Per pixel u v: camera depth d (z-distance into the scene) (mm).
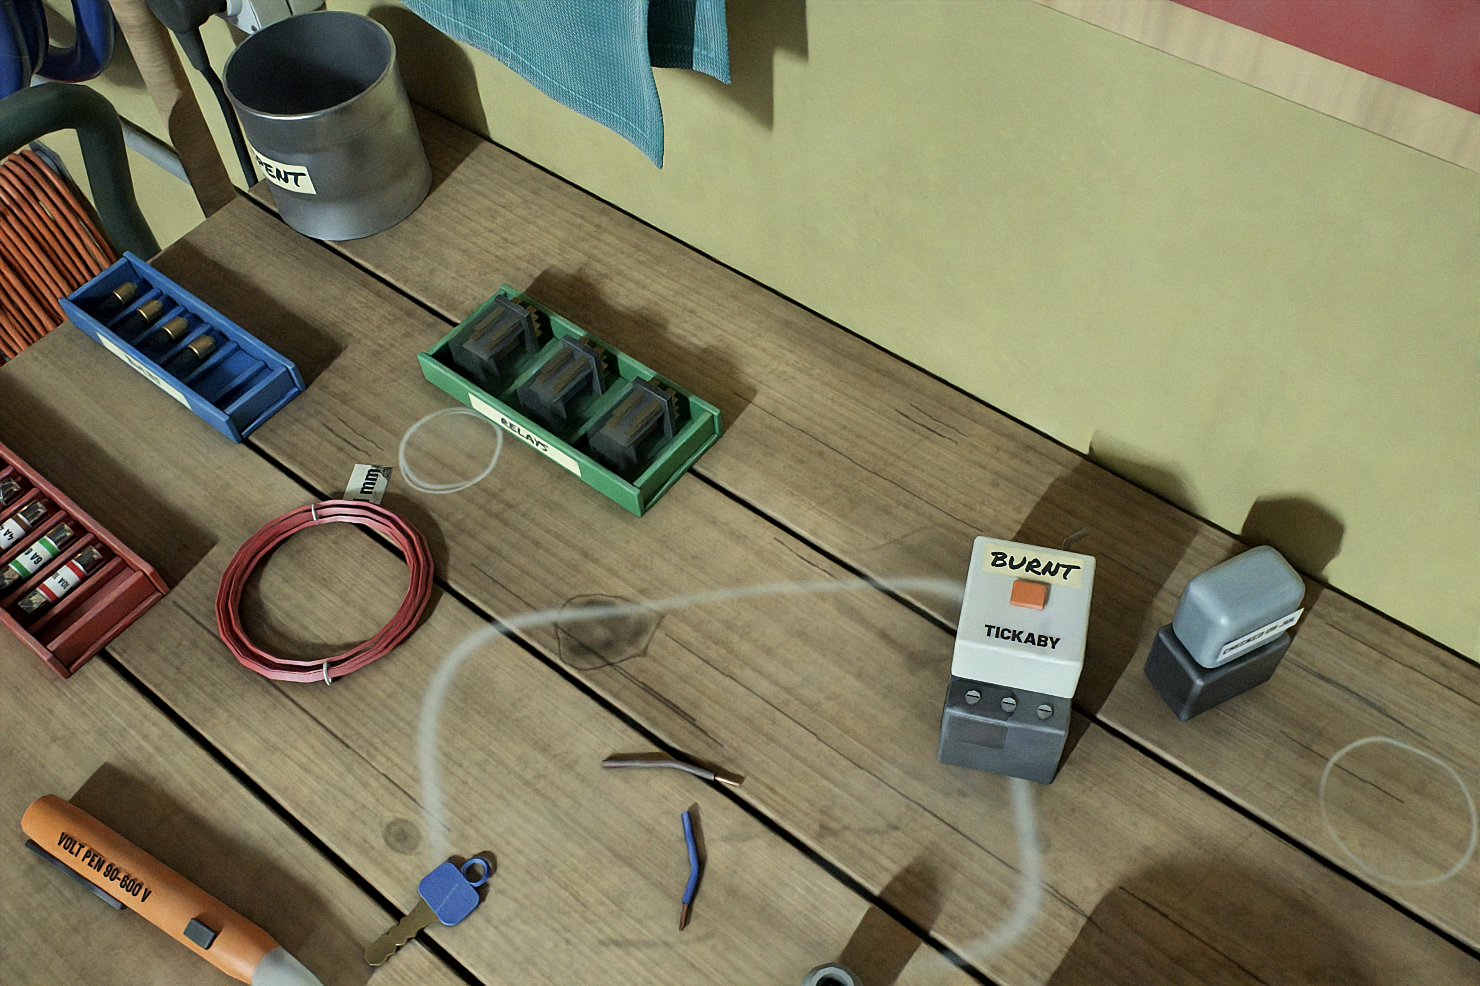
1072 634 481
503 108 741
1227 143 458
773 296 684
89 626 571
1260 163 455
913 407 637
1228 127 454
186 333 684
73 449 648
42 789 544
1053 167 515
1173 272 512
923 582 580
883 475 615
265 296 702
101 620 575
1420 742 526
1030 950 487
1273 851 503
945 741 514
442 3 554
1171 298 522
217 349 676
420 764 542
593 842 519
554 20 515
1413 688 540
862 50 538
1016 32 484
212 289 707
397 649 574
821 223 630
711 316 678
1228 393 536
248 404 639
